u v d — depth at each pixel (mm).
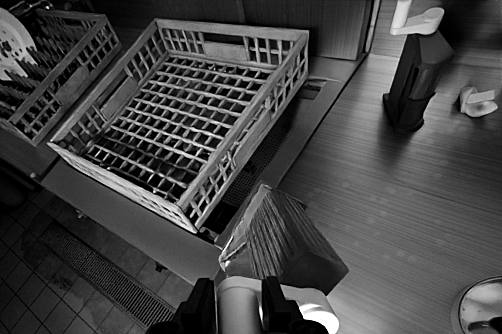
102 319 1600
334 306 446
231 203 776
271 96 645
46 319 1724
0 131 1001
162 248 591
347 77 613
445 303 402
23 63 981
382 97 563
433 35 421
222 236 557
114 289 1656
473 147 473
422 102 468
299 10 599
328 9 567
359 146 540
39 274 1889
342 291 450
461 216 439
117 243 1782
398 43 571
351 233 481
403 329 406
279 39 602
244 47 672
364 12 537
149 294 1567
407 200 473
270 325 89
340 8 553
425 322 401
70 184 766
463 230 430
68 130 714
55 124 904
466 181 456
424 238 443
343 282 455
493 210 428
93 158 758
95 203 707
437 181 470
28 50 1011
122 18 980
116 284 1667
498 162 452
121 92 778
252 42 731
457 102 513
